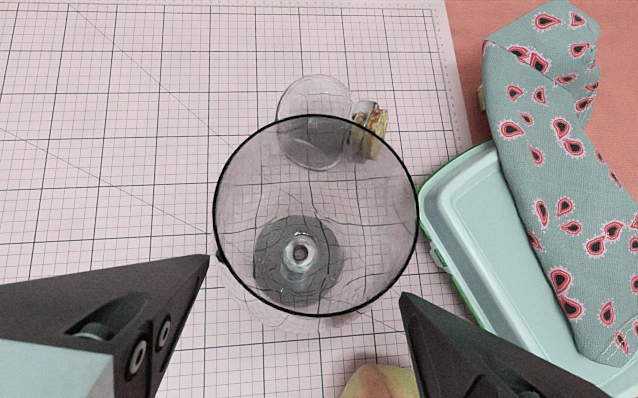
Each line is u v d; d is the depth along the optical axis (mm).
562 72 282
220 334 288
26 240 293
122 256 297
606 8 428
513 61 275
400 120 356
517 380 75
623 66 406
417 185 339
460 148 354
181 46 356
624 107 391
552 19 274
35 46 341
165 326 73
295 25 375
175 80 345
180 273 92
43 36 345
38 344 50
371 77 367
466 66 386
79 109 328
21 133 317
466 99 374
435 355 92
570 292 248
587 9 425
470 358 78
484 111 363
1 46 338
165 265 95
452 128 360
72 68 338
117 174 315
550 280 258
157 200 312
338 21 382
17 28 344
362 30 382
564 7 282
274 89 353
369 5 392
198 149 328
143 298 73
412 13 394
